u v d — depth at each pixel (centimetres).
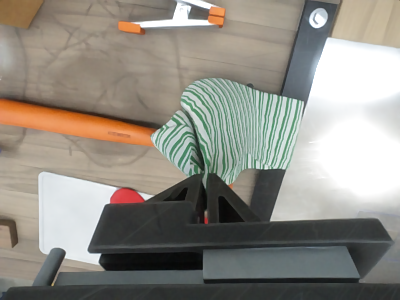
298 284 5.7
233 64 26.7
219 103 18.6
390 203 31.5
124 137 27.3
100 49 26.8
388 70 25.9
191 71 27.1
